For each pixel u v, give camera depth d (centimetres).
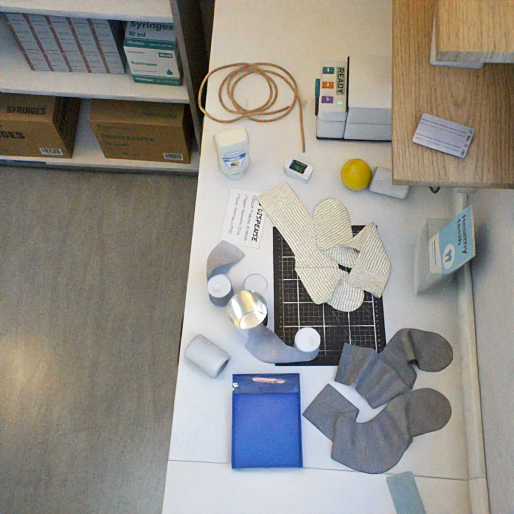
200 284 142.0
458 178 107.6
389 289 141.2
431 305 139.8
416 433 130.4
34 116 226.6
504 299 115.4
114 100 227.5
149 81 207.0
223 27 165.8
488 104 112.4
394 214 147.4
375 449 129.1
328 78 146.6
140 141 234.5
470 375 127.8
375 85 143.4
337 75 146.7
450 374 134.7
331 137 152.7
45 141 237.2
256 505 126.3
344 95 145.0
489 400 121.4
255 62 162.1
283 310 139.5
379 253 142.2
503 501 113.2
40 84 208.3
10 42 213.7
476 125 111.0
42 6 175.8
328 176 150.9
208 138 154.8
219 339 137.7
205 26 219.5
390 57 145.8
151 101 208.4
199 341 132.1
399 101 112.9
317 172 151.3
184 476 128.3
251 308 138.0
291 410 131.5
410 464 128.7
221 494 127.1
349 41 163.9
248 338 136.5
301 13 167.1
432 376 134.5
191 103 207.4
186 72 193.9
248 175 151.3
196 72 206.6
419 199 148.6
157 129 226.6
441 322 138.5
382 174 144.8
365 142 154.0
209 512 126.0
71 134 246.1
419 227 146.2
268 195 148.6
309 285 139.8
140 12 175.1
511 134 110.3
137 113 225.6
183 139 231.0
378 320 138.5
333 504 126.3
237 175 149.1
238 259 142.7
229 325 138.7
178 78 204.2
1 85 208.1
